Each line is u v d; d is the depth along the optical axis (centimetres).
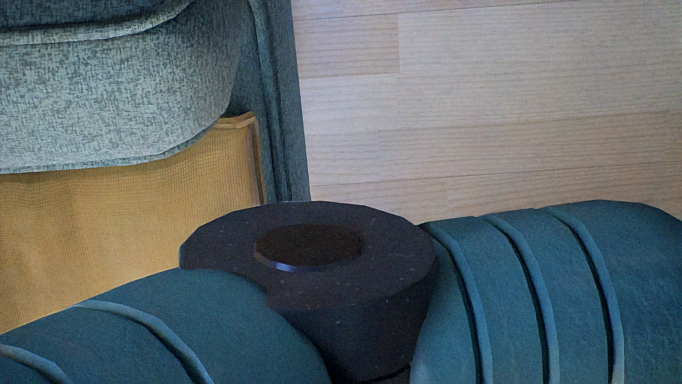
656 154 129.7
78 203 65.1
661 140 128.6
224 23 48.9
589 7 118.1
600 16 118.8
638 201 133.7
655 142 128.7
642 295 13.8
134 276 66.4
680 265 14.1
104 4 46.8
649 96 124.9
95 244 65.7
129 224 64.6
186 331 12.0
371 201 132.5
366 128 126.3
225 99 49.9
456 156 129.0
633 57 121.9
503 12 118.1
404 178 130.6
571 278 13.7
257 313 12.4
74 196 65.0
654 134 128.0
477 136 127.4
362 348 12.7
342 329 12.5
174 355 11.8
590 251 14.0
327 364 12.7
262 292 12.7
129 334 11.8
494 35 119.7
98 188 64.7
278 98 71.8
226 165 64.1
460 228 14.2
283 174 75.2
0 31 46.3
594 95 124.6
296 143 74.6
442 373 13.2
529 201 133.2
